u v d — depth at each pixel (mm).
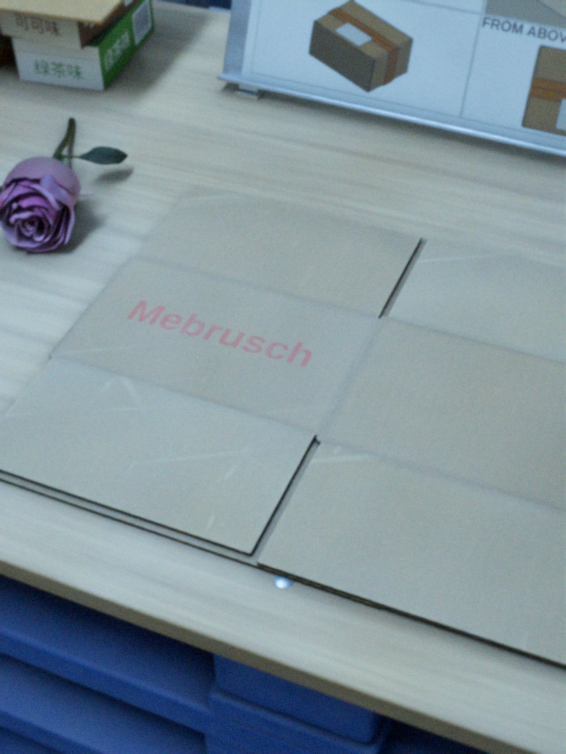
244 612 607
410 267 815
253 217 858
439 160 923
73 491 662
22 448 688
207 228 849
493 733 551
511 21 895
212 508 651
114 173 919
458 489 657
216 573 626
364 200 883
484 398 711
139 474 671
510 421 696
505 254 818
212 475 669
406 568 617
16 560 635
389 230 842
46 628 786
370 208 875
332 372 731
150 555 636
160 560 633
